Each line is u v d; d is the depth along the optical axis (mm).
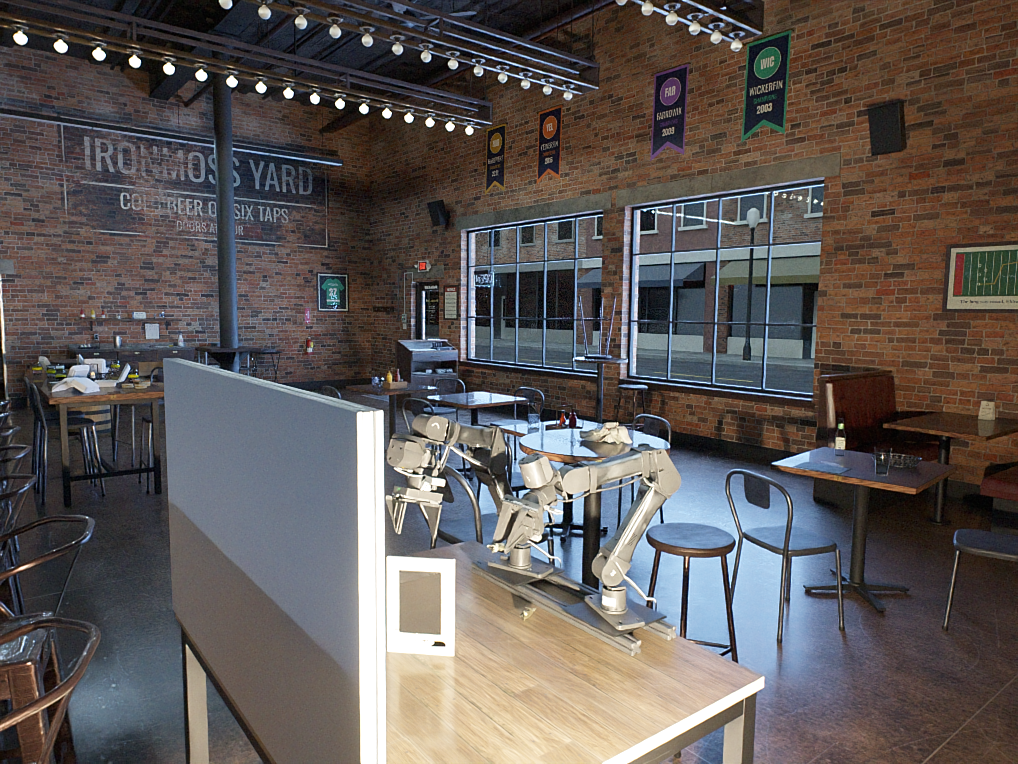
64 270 11451
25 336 11201
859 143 6796
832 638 3524
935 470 3918
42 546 4733
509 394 11322
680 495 6247
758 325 7912
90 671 3123
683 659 1601
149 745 2601
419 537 5012
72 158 11387
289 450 1086
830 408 5938
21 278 11104
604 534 5128
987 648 3437
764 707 2900
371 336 14961
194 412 1544
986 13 5920
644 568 4457
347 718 962
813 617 3766
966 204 6111
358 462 892
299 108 13613
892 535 5183
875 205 6710
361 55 11057
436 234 12760
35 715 1748
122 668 3152
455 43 6160
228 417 1338
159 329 12406
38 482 6038
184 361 1694
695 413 8480
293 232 13748
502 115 11081
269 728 1238
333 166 14140
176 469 1713
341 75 7640
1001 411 5989
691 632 3572
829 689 3045
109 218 11783
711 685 1490
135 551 4658
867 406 6285
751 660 3291
